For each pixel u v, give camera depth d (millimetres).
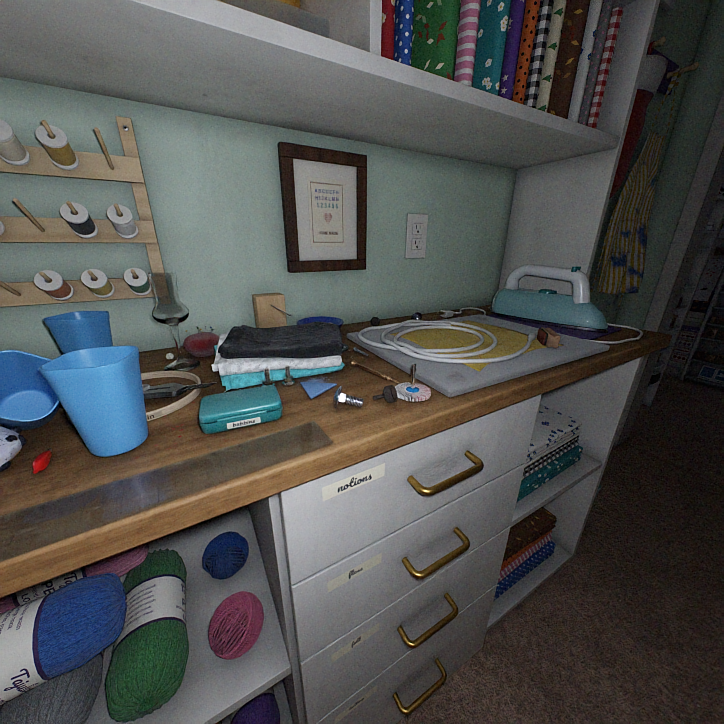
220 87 453
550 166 867
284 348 467
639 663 825
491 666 819
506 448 527
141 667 387
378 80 432
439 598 577
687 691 774
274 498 342
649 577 1038
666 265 1405
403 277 866
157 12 306
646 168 1225
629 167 1249
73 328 435
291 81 436
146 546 494
